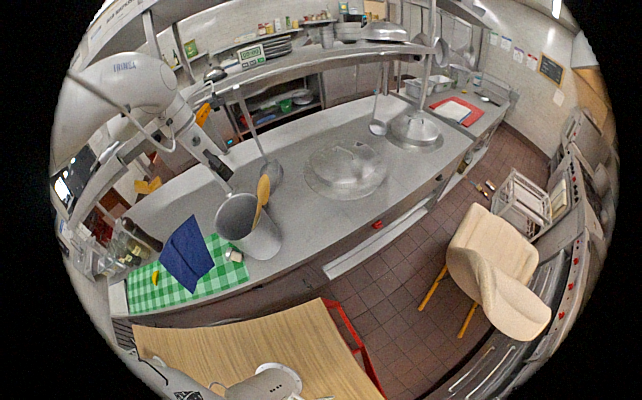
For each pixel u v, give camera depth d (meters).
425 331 0.767
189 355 0.175
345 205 0.564
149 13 0.114
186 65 0.465
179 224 0.531
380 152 0.733
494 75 2.086
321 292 1.088
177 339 0.203
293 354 0.255
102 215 0.971
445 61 1.099
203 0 0.272
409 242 1.298
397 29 0.599
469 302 0.824
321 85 2.563
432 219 1.412
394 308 0.946
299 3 1.936
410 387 0.434
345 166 0.613
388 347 0.736
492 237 0.821
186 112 0.232
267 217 0.417
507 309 0.256
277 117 2.464
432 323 0.799
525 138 1.983
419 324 0.819
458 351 0.553
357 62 0.669
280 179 0.610
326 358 0.249
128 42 0.155
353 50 0.512
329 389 0.178
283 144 0.833
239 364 0.209
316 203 0.579
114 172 0.244
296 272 0.606
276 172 0.357
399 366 0.603
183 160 1.916
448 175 0.957
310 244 0.478
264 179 0.304
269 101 2.885
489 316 0.281
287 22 1.926
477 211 0.886
